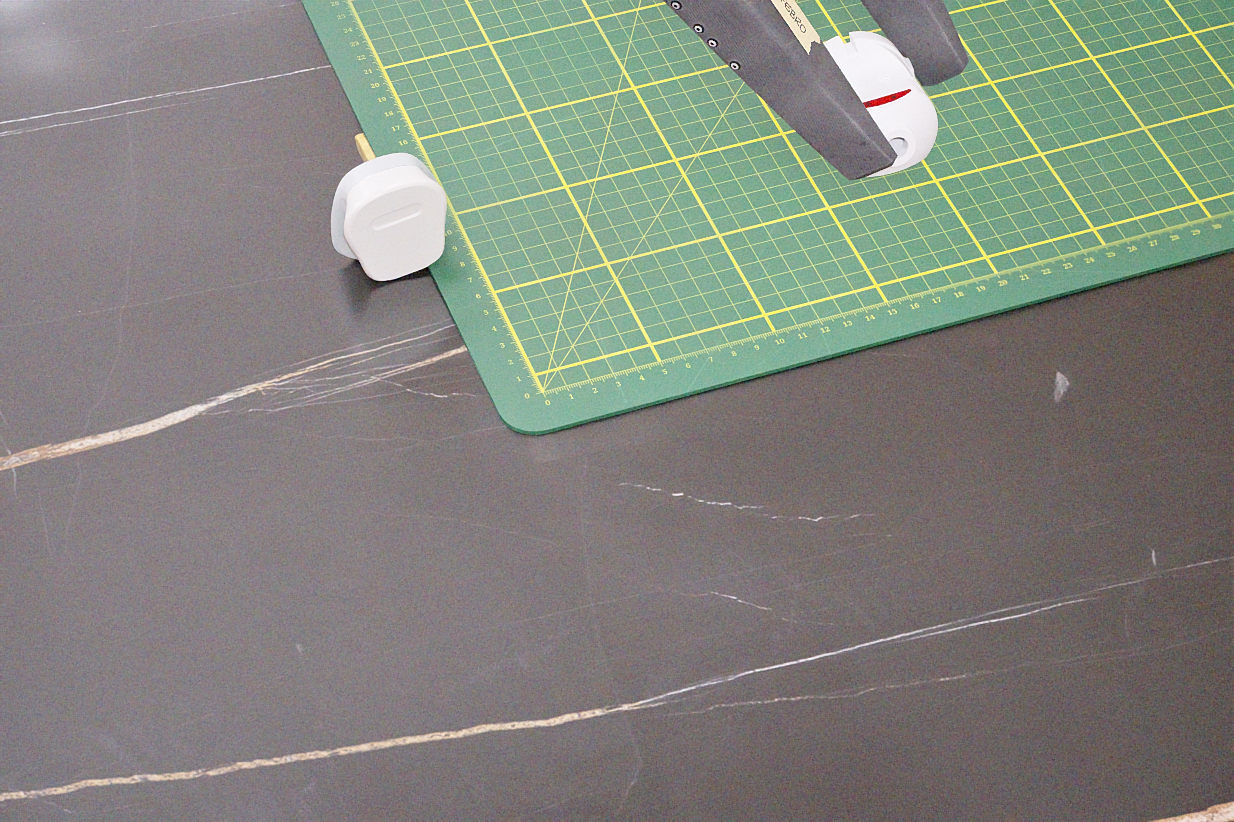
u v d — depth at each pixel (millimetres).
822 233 1281
